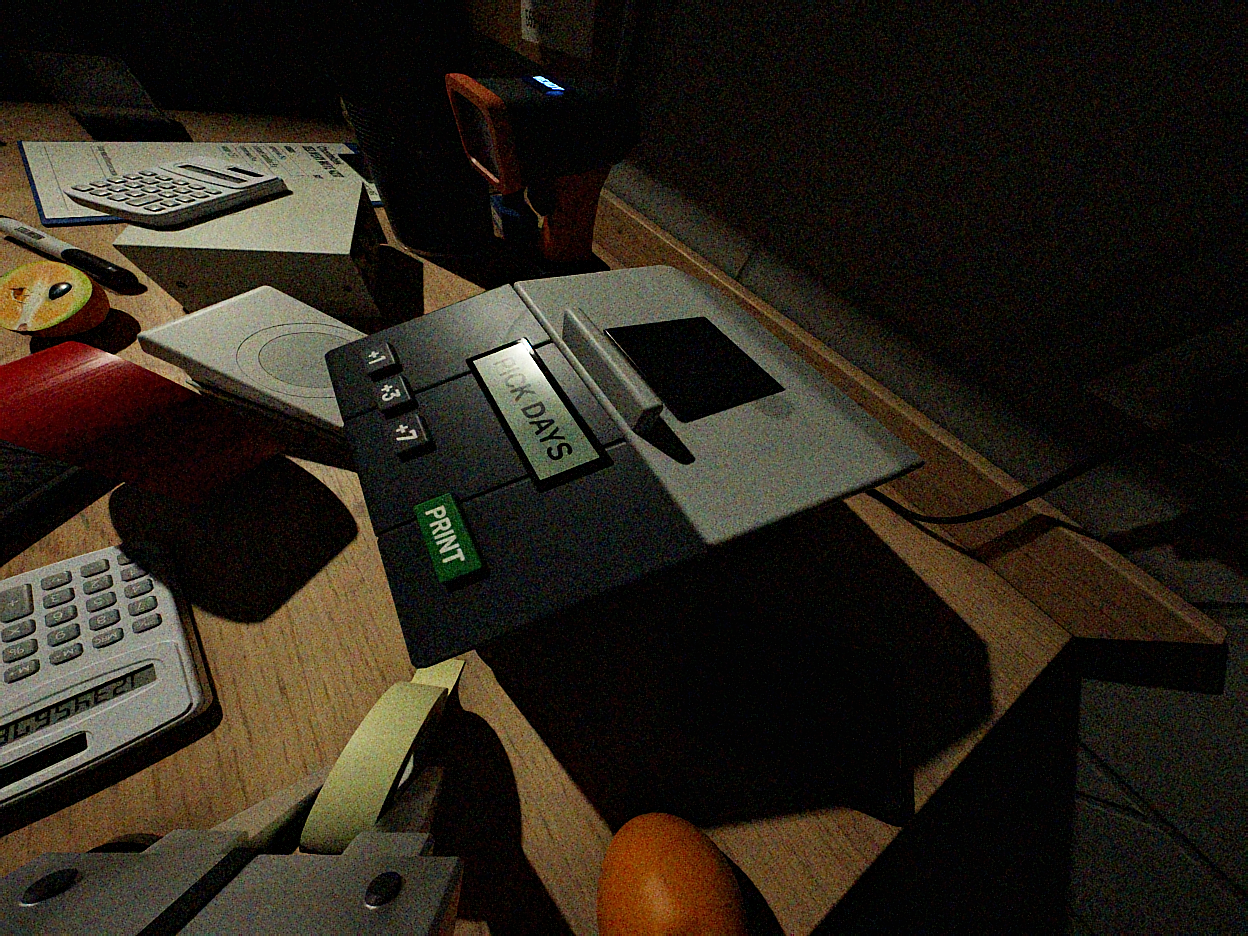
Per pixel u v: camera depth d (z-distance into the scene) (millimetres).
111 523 190
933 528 271
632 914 113
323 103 1289
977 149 187
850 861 157
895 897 683
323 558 196
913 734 190
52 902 71
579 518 112
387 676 170
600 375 126
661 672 188
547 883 140
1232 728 210
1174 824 256
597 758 164
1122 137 154
